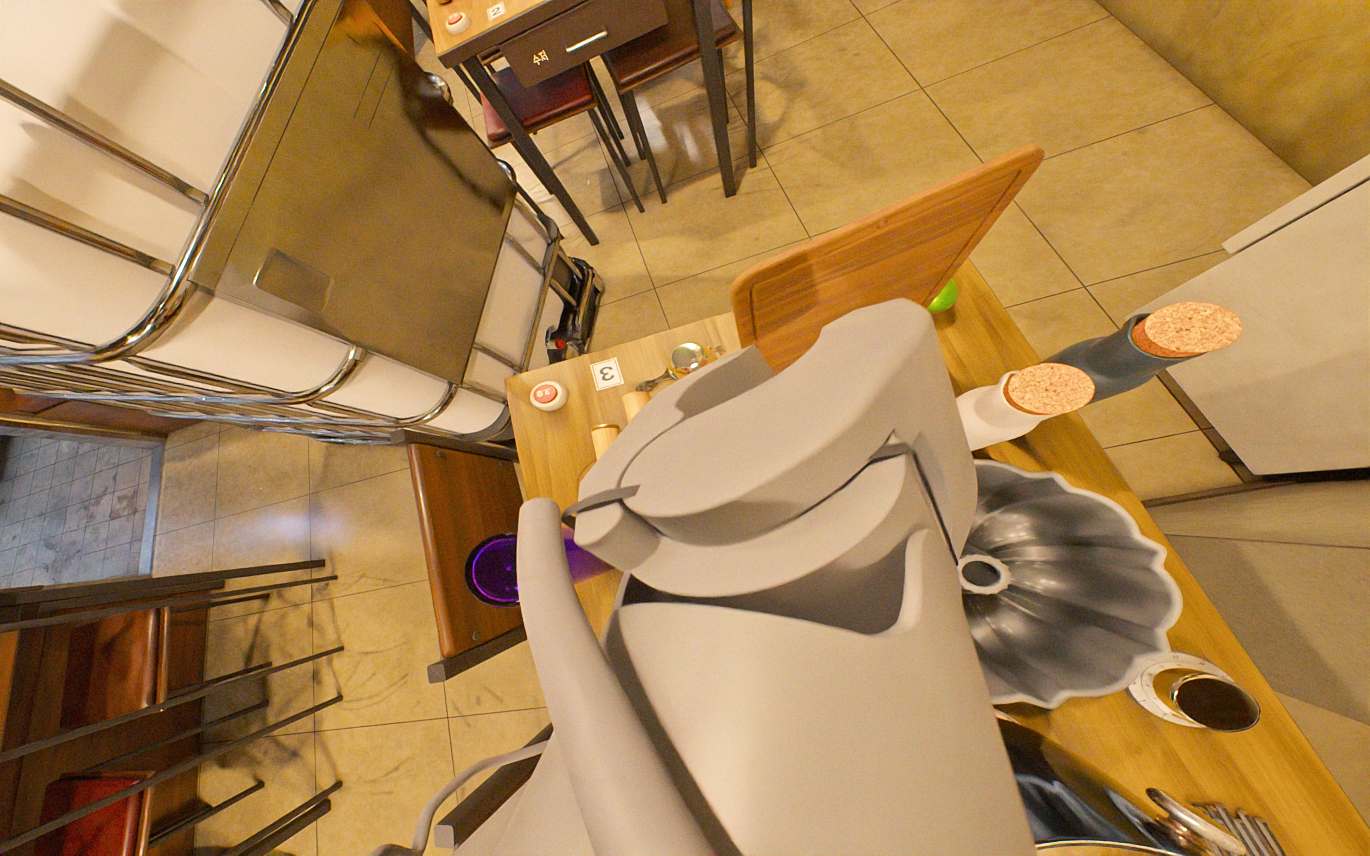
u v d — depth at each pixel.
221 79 0.511
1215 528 0.587
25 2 0.396
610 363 0.570
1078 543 0.355
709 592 0.059
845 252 0.240
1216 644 0.342
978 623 0.380
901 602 0.066
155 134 0.465
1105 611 0.322
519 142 1.126
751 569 0.058
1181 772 0.329
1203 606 0.350
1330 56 0.905
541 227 1.119
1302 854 0.303
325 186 0.603
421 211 0.756
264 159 0.534
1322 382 0.694
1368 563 0.404
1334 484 0.732
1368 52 0.859
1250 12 0.988
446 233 0.813
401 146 0.707
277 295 0.561
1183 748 0.332
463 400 0.952
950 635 0.051
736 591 0.056
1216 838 0.201
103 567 1.887
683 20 1.075
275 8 0.545
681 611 0.053
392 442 0.458
